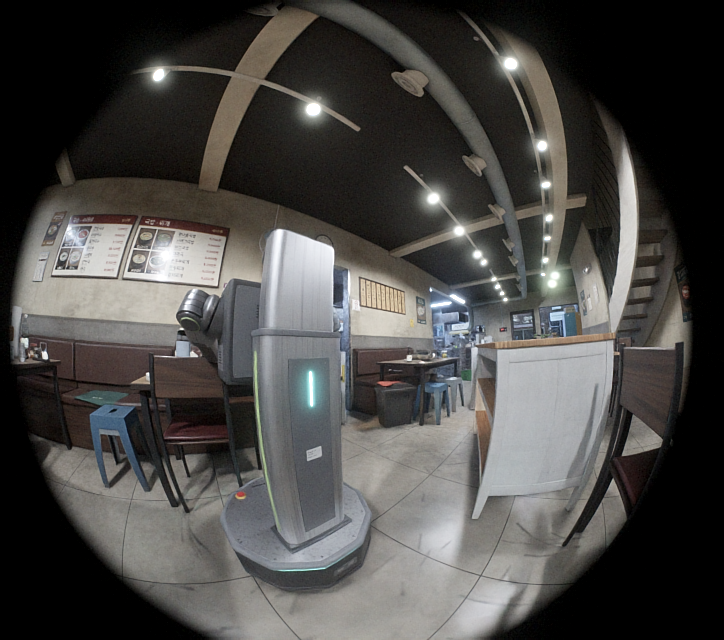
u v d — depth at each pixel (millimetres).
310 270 512
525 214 1810
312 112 781
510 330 6057
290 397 425
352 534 428
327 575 284
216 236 1671
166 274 1335
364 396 2598
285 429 407
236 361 464
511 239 2284
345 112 973
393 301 3540
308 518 398
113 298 954
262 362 409
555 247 2086
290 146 1305
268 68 417
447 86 491
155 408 542
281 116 942
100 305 845
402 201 2194
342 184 1917
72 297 564
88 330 735
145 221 1107
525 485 475
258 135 1095
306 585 257
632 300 740
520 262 2909
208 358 702
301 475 413
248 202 1916
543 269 3383
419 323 4126
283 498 373
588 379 405
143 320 1190
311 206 2300
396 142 1288
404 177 1763
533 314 5350
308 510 404
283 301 452
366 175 1770
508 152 1037
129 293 1081
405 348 3600
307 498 411
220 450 1250
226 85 466
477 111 725
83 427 418
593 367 395
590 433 347
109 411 523
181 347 760
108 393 787
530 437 524
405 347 3696
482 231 2611
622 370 205
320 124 1089
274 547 335
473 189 1748
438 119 940
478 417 1399
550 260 2557
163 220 1251
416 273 4262
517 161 1095
